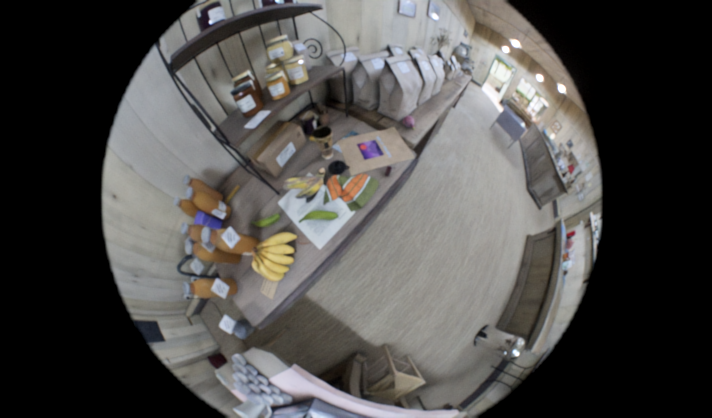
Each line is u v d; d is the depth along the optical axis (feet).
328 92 2.998
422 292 3.436
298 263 1.672
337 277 3.762
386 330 3.010
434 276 3.602
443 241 4.023
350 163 2.239
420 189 4.785
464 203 4.507
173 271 1.420
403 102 2.237
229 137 1.085
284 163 2.192
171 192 1.183
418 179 4.947
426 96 2.851
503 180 4.898
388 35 2.377
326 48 1.921
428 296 3.359
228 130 1.151
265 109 1.219
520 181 4.870
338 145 2.402
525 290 1.979
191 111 0.937
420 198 4.650
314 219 1.838
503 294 2.763
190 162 1.385
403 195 4.713
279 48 0.897
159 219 0.986
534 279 1.792
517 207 4.240
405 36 2.678
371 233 4.255
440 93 3.426
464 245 3.893
